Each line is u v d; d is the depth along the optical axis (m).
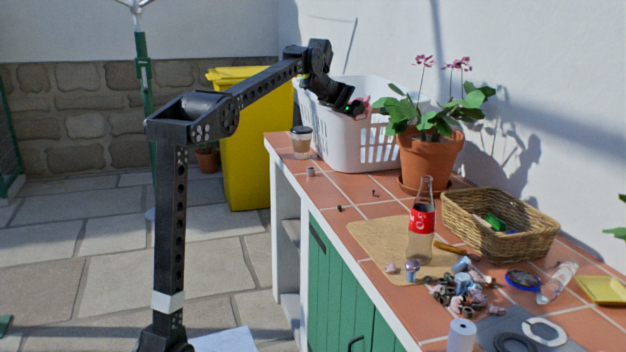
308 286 1.646
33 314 2.160
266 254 2.667
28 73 3.401
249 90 0.810
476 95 1.205
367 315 1.125
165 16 3.527
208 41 3.684
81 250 2.683
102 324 2.101
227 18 3.663
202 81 3.791
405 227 1.218
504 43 1.323
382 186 1.479
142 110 3.744
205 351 0.956
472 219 1.085
